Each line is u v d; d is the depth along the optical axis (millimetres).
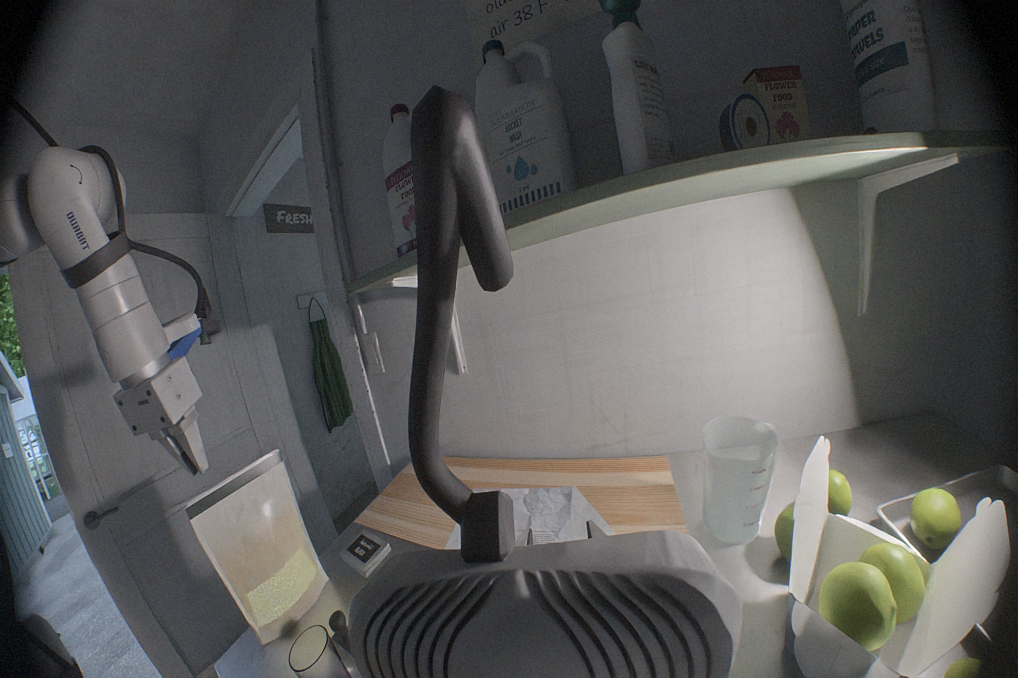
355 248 785
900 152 156
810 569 201
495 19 491
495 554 54
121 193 144
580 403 624
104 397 570
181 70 766
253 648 299
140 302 175
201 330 277
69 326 452
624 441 603
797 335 414
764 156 227
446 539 497
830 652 119
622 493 493
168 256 195
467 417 757
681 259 480
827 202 342
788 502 332
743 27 332
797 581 187
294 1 679
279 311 1801
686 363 516
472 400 738
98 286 132
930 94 130
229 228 1162
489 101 396
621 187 297
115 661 661
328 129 698
